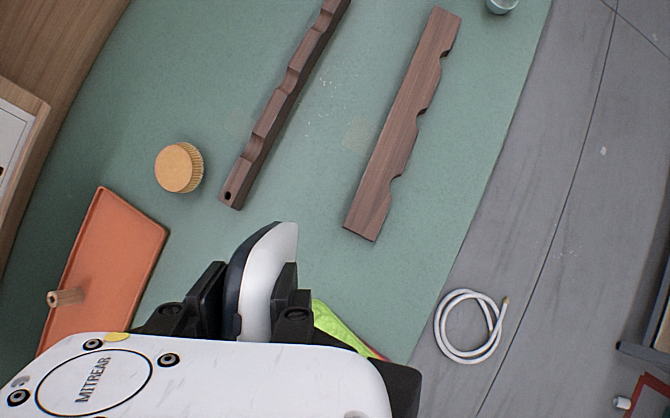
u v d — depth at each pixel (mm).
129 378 74
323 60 520
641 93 1387
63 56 445
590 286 1303
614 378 1272
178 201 497
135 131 505
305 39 475
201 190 500
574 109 1366
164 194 498
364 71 520
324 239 498
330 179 505
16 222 476
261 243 169
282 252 173
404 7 531
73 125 503
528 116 1356
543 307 1292
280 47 520
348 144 510
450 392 1258
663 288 1149
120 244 486
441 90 520
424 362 1266
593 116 1366
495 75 525
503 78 525
